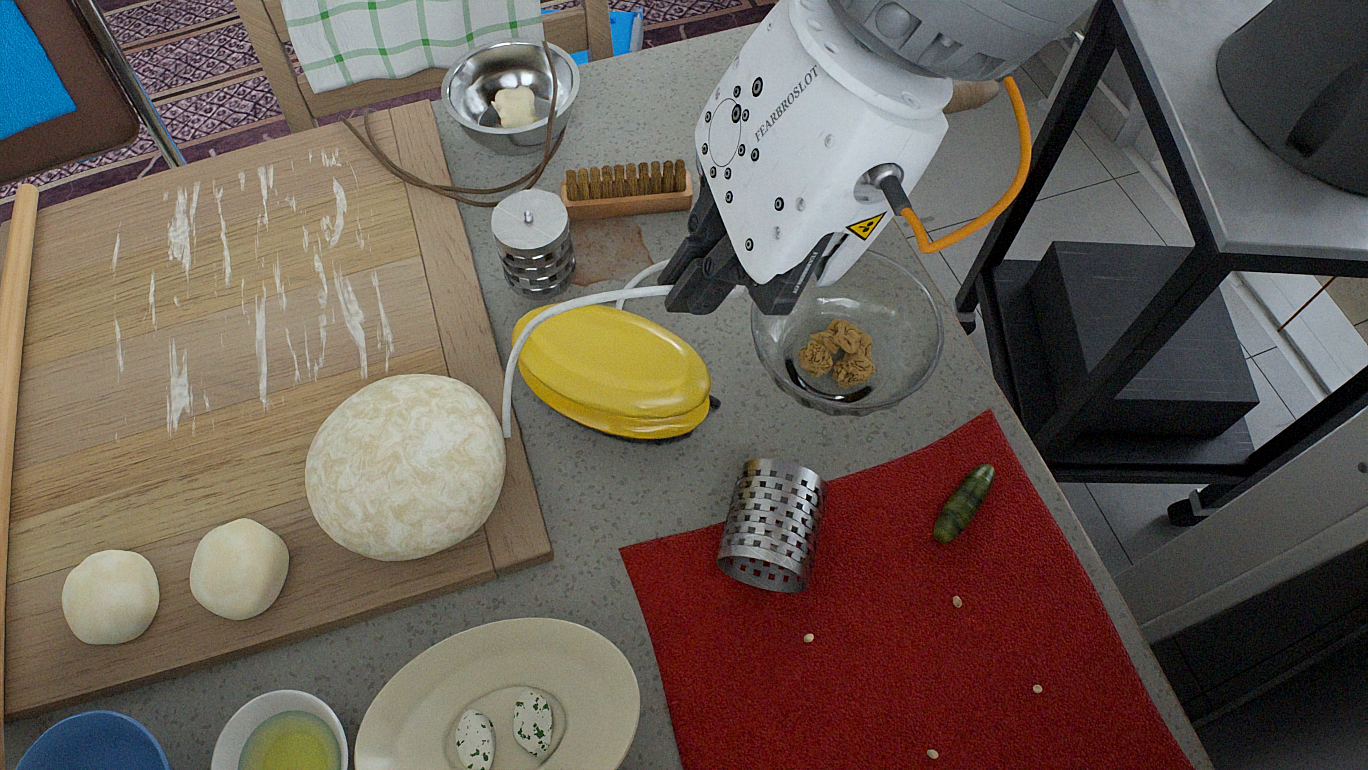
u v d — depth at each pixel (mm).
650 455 515
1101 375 866
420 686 426
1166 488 1272
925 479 499
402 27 873
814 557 446
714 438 520
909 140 300
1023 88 1755
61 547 472
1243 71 716
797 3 303
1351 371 1370
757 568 472
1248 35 722
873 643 450
